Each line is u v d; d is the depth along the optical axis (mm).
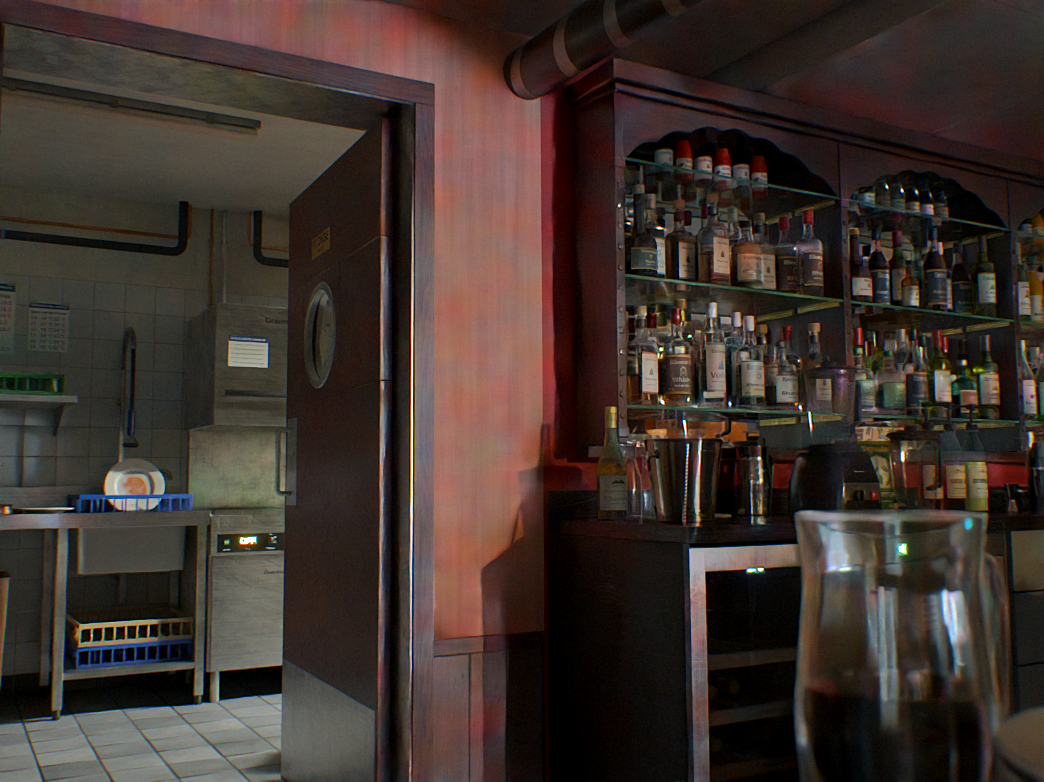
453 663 2690
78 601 5170
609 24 2523
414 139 2761
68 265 5279
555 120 2996
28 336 5153
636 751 2443
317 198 3373
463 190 2824
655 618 2400
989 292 3605
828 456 2907
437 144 2796
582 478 2939
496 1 2756
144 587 5330
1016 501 3591
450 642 2686
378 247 2815
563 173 2995
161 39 2443
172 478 5267
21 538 5065
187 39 2474
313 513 3275
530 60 2800
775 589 2868
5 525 4395
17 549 5053
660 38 2991
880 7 2676
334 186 3207
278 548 4955
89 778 3567
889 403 3302
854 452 2929
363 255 2927
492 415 2810
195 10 2496
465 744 2687
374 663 2716
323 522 3175
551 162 2977
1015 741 514
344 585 2967
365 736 2754
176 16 2472
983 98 3473
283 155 4742
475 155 2852
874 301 3475
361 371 2904
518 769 2758
